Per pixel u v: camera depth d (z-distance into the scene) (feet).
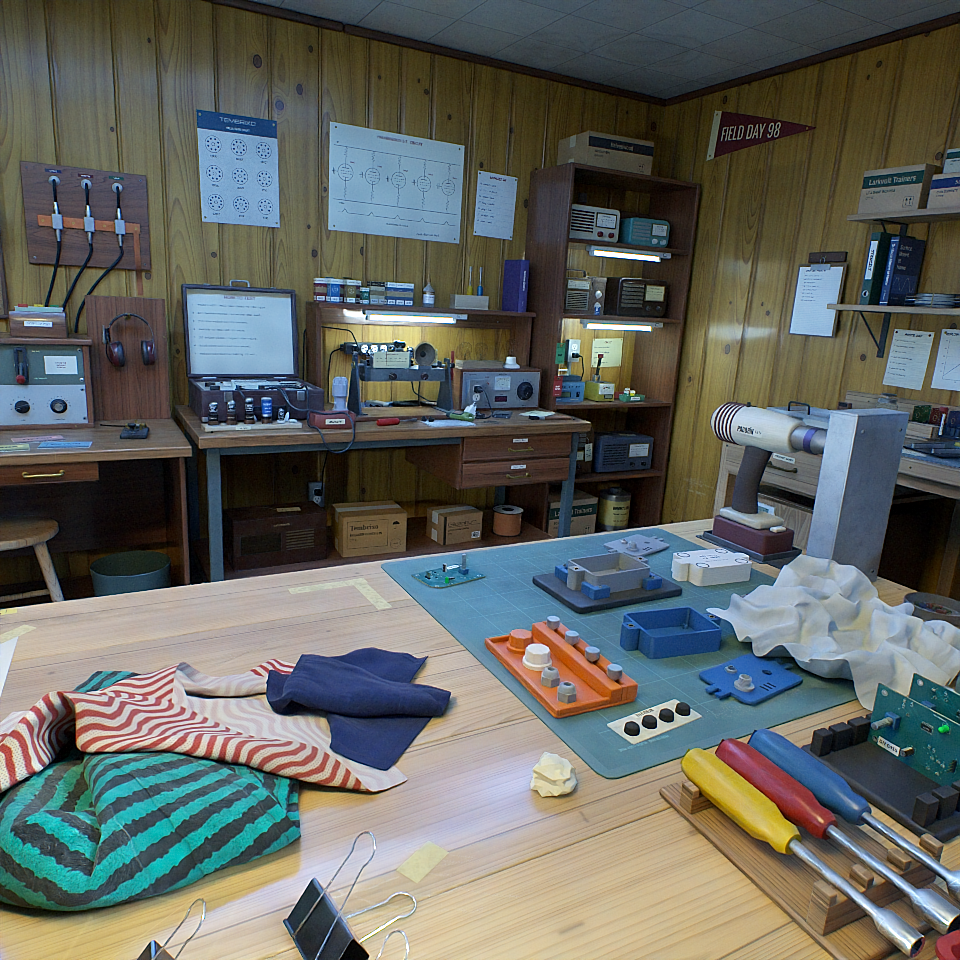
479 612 2.848
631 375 13.124
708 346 11.706
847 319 9.559
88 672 2.270
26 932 1.364
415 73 10.125
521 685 2.325
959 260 8.303
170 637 2.522
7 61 8.009
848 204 9.439
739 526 3.766
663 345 12.352
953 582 8.303
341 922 1.327
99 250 8.800
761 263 10.697
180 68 8.793
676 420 12.455
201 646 2.472
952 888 1.450
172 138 8.928
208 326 9.516
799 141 10.008
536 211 11.152
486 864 1.591
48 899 1.347
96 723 1.709
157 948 1.261
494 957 1.368
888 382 9.122
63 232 8.584
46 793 1.593
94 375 8.662
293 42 9.307
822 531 3.259
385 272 10.600
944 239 8.430
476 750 1.990
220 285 9.596
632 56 10.129
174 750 1.704
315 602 2.870
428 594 2.991
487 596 3.005
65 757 1.806
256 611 2.761
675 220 11.912
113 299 8.567
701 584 3.248
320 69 9.535
